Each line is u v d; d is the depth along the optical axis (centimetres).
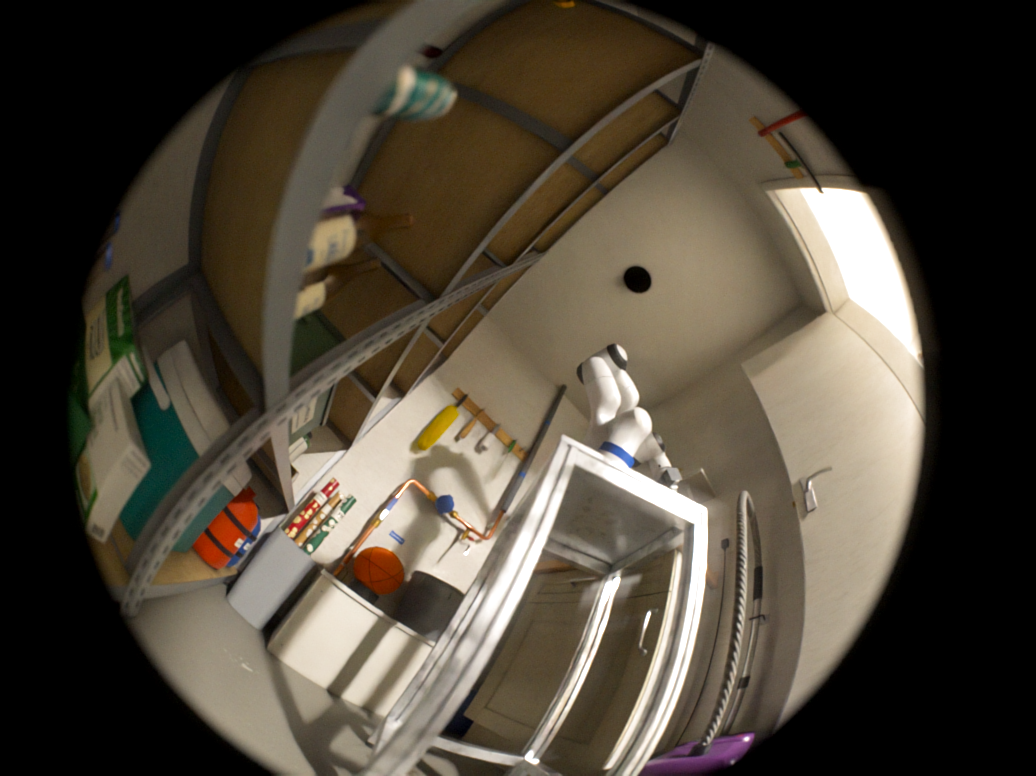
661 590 59.6
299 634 52.2
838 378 54.3
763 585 54.0
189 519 20.0
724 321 153.9
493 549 72.2
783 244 85.9
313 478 107.8
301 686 35.3
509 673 68.8
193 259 25.1
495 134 36.8
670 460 157.5
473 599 61.6
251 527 58.6
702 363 179.2
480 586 64.6
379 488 126.1
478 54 22.3
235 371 30.8
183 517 18.2
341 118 8.0
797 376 80.8
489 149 39.4
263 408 32.3
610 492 53.2
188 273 26.1
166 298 22.5
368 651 62.1
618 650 52.5
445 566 125.4
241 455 28.9
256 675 23.4
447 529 136.1
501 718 49.7
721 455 122.4
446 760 29.3
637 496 50.9
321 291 34.7
